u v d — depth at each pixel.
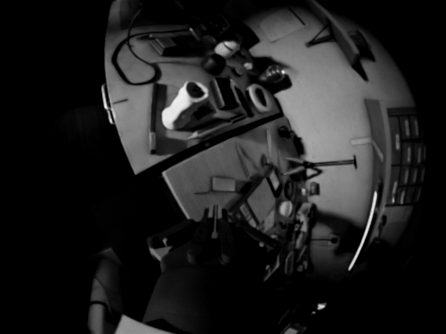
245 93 0.406
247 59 0.441
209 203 0.288
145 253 0.795
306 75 0.366
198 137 0.287
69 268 0.305
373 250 0.250
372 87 0.164
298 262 0.623
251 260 0.088
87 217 0.563
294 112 0.502
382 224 0.190
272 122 0.449
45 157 0.314
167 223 0.931
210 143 1.096
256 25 0.336
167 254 0.089
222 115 0.344
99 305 0.069
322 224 0.614
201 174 0.281
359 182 0.369
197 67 0.303
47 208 0.302
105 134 0.679
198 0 0.216
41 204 0.252
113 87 0.181
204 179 0.284
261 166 0.394
